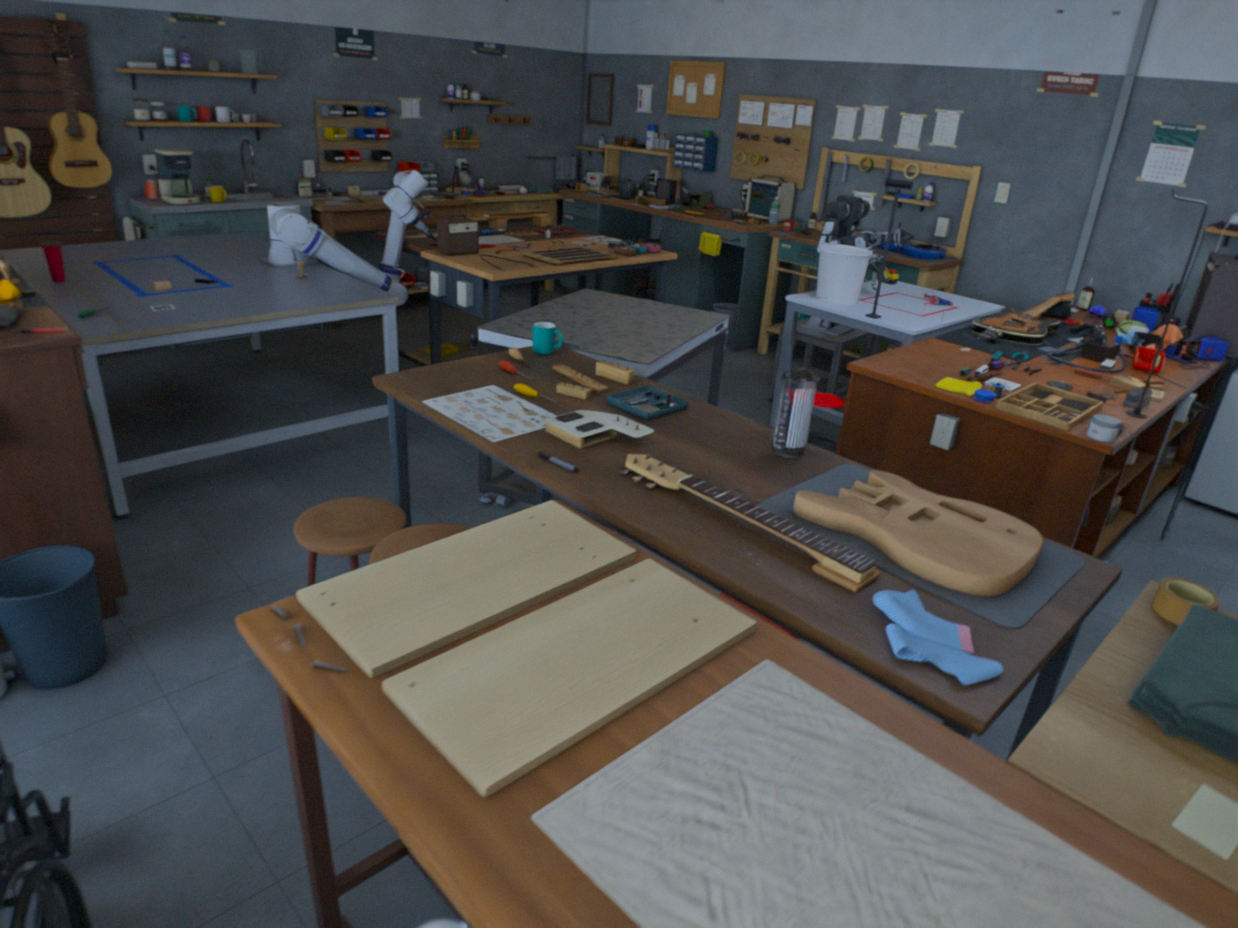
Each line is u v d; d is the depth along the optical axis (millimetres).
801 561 1592
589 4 6824
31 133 4485
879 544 1646
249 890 1760
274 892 1761
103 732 2144
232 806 1963
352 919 1719
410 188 4120
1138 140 4228
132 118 4843
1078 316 4314
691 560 1581
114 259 3997
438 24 5990
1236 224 3929
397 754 1064
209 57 5017
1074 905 915
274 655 1226
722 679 1251
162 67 4857
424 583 1401
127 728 2165
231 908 1717
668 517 1721
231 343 5270
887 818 1020
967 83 4792
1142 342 3748
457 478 3699
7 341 2172
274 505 3351
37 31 4337
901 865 955
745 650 1321
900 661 1321
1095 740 1175
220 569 2895
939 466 3034
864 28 5161
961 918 893
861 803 1040
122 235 5032
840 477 1961
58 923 1384
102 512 2457
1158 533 3676
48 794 1943
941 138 4989
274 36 5238
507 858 931
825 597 1481
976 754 1135
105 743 2109
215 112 5156
